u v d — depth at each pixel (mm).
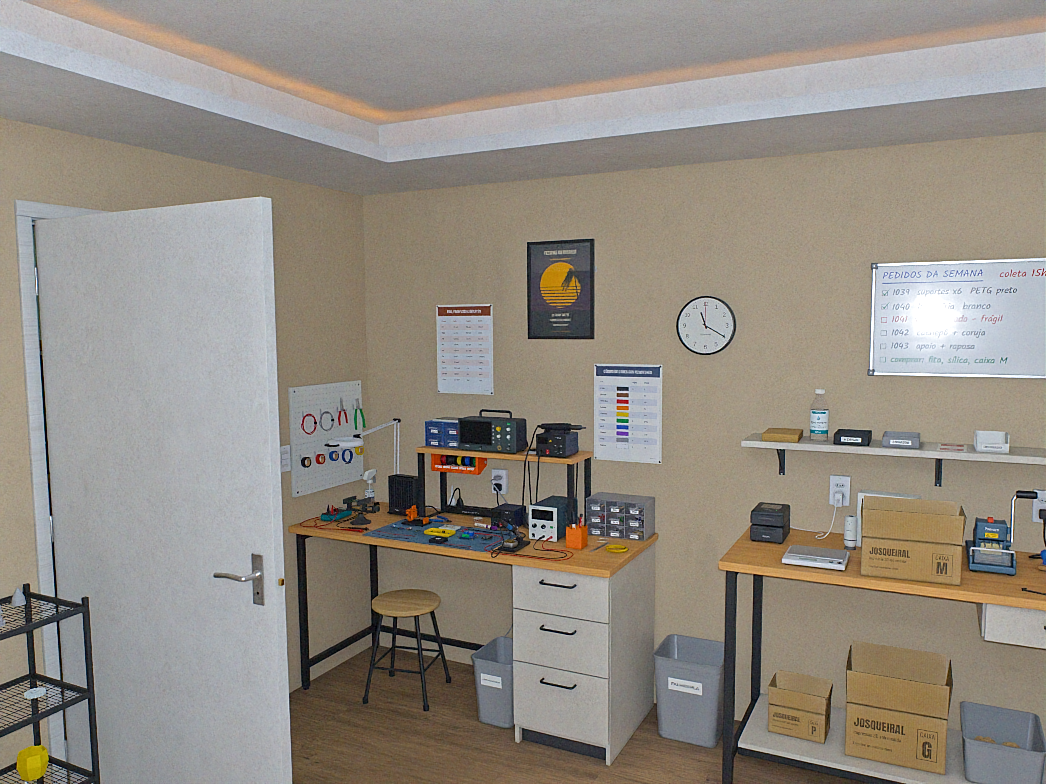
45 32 2203
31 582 2701
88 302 2575
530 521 3515
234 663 2416
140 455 2525
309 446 3872
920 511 2831
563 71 2797
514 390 3900
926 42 2520
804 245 3253
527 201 3784
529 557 3250
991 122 2725
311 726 3515
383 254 4175
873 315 3149
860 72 2667
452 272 3999
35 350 2675
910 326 3097
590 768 3168
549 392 3817
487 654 3641
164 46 2508
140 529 2555
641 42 2511
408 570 4274
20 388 2647
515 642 3310
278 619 2331
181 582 2490
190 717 2525
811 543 3132
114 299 2518
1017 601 2495
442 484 4054
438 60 2669
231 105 2592
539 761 3222
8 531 2627
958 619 3115
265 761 2392
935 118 2669
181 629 2508
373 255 4204
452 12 2257
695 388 3502
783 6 2228
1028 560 2883
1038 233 2892
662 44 2530
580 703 3200
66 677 2797
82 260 2571
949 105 2508
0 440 2595
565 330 3744
